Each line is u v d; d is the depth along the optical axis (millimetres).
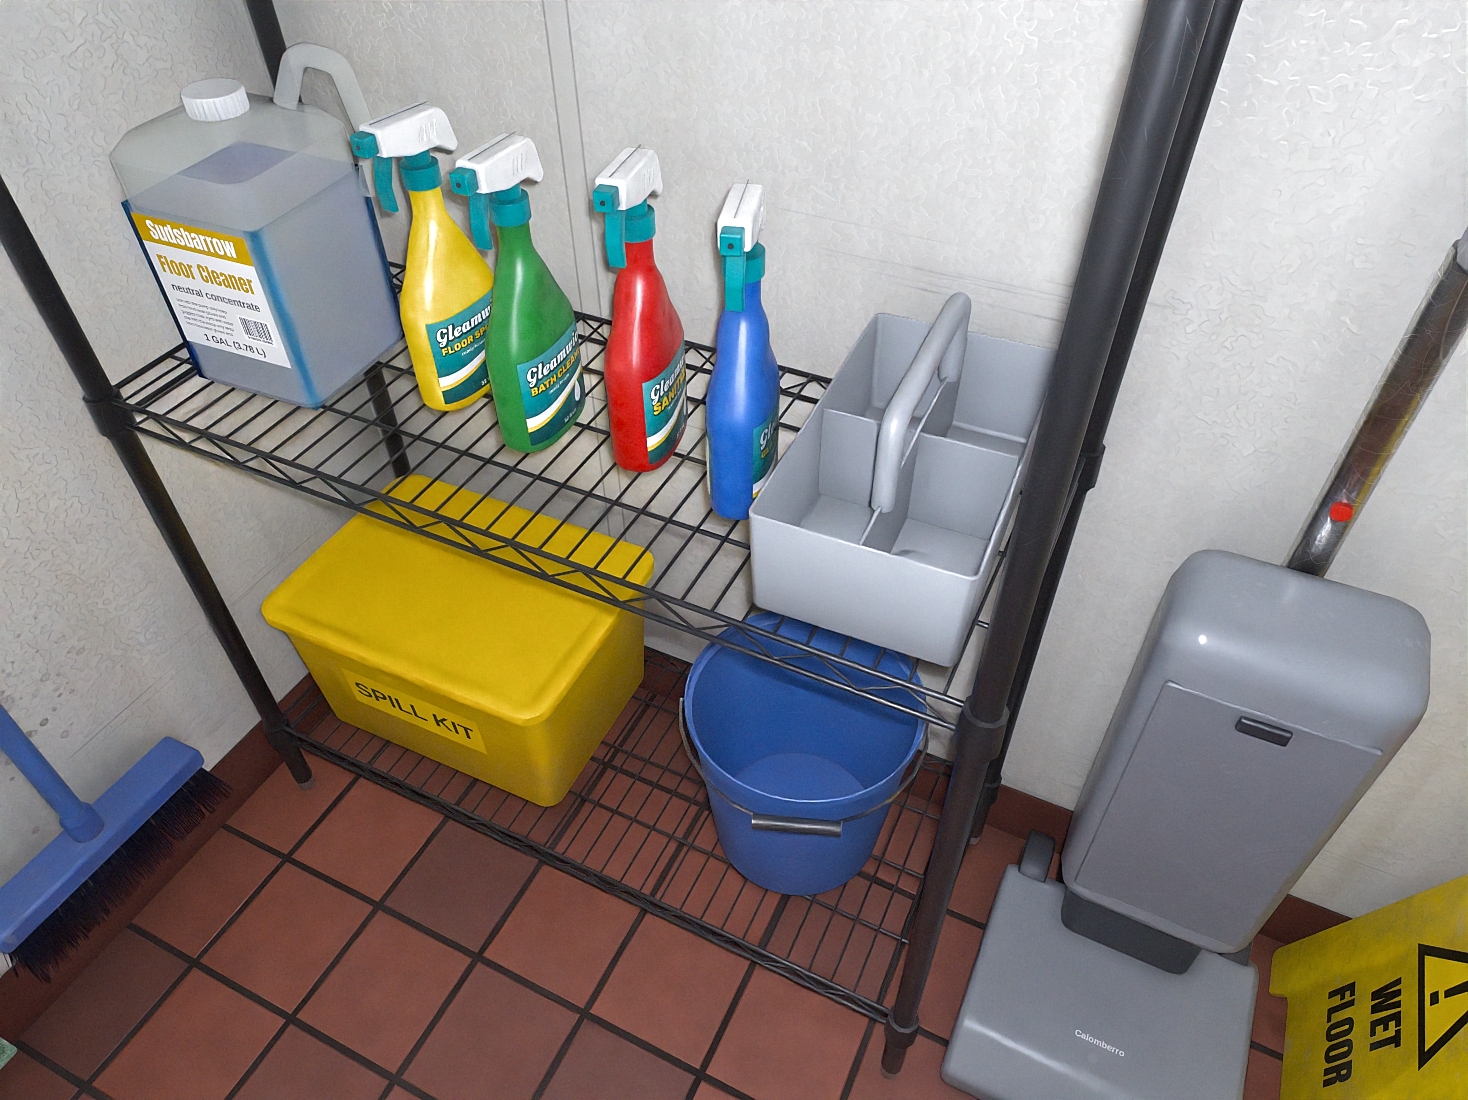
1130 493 996
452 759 1316
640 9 907
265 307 920
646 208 798
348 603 1250
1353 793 851
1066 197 845
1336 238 777
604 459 1314
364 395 1451
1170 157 750
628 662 1356
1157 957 1193
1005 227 884
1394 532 904
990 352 906
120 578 1181
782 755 1343
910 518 872
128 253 1071
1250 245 806
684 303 1093
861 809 1060
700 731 1170
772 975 1291
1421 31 679
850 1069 1211
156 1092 1205
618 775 1505
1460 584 907
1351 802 870
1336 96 721
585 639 1199
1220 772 902
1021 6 772
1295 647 815
